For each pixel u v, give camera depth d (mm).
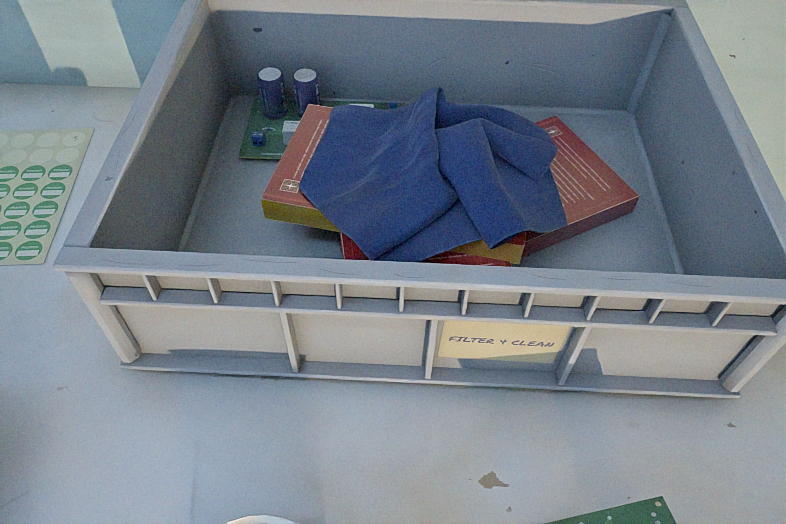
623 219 486
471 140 409
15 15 553
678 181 465
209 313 364
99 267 316
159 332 383
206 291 345
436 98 432
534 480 371
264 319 366
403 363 400
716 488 370
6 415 392
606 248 466
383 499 363
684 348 370
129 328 381
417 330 368
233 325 373
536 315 338
